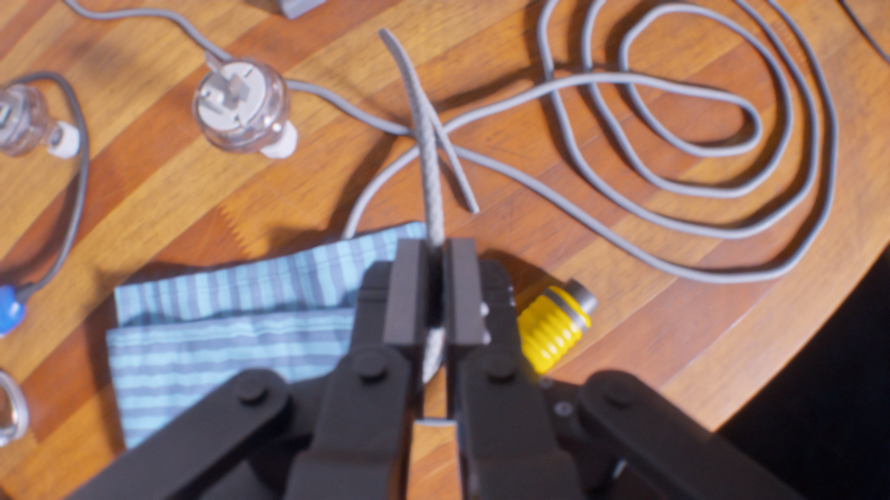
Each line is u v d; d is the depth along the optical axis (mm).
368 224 244
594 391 73
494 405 71
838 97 242
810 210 238
